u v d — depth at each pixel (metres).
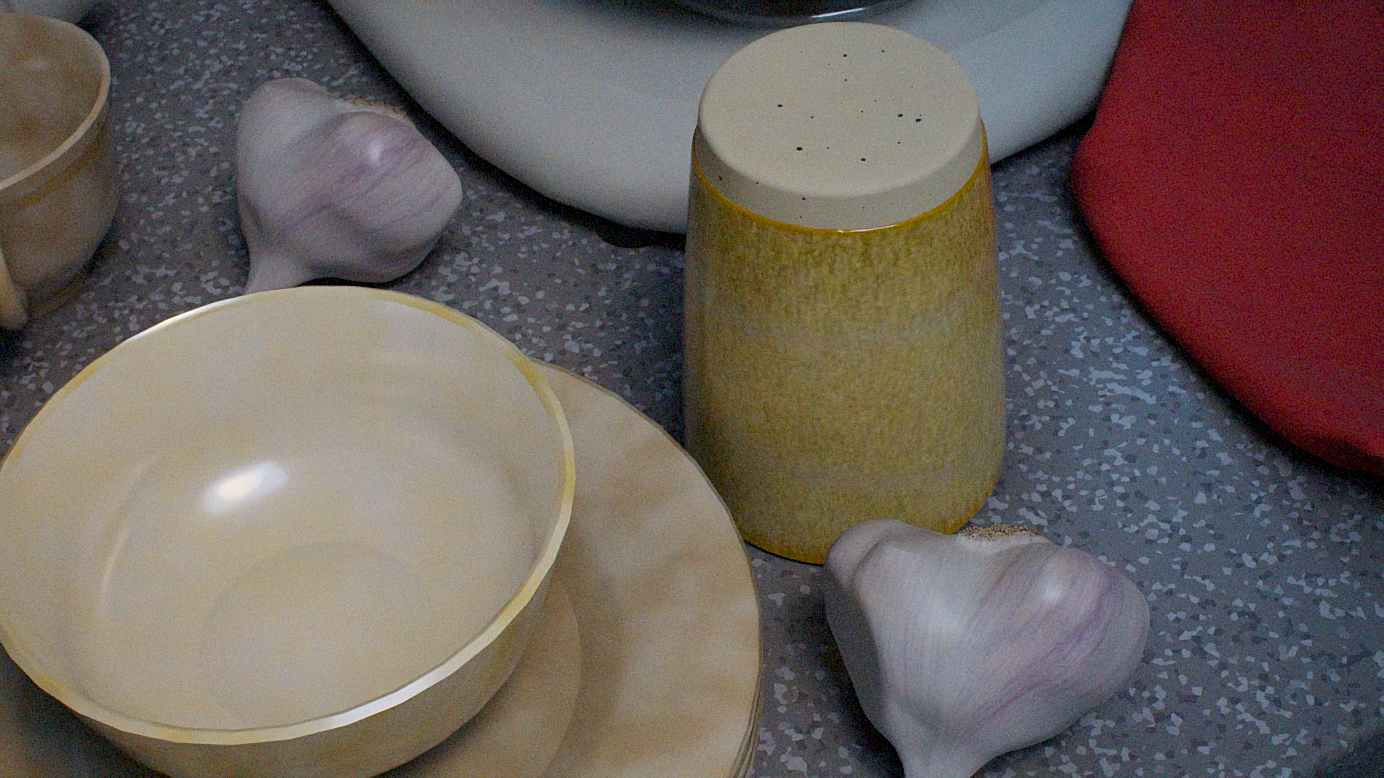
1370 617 0.475
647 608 0.457
